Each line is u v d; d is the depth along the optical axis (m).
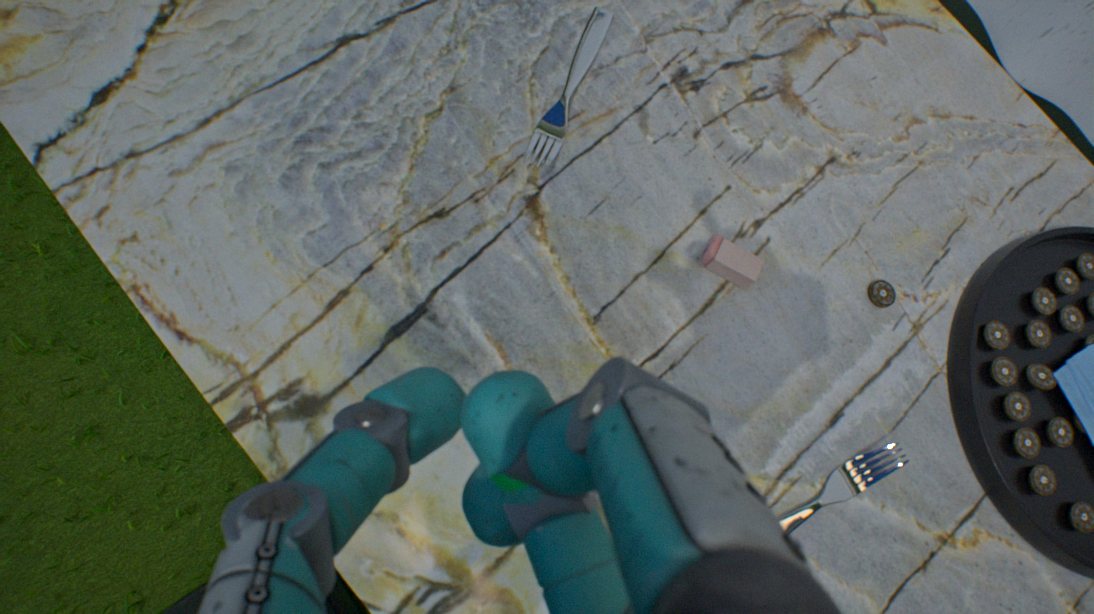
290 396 0.504
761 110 0.642
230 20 0.574
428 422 0.151
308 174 0.550
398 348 0.527
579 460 0.111
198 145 0.541
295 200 0.543
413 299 0.539
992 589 0.558
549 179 0.585
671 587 0.063
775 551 0.066
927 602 0.545
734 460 0.085
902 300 0.614
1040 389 0.593
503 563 0.499
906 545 0.555
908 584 0.547
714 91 0.638
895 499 0.564
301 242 0.535
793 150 0.636
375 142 0.567
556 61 0.617
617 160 0.601
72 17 0.551
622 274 0.574
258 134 0.552
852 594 0.537
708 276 0.587
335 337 0.521
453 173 0.572
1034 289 0.630
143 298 0.504
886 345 0.600
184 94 0.550
